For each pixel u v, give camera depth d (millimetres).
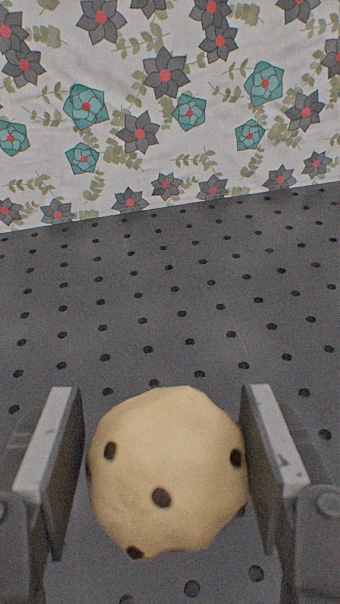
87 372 472
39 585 78
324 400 424
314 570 63
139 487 95
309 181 751
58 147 628
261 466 93
